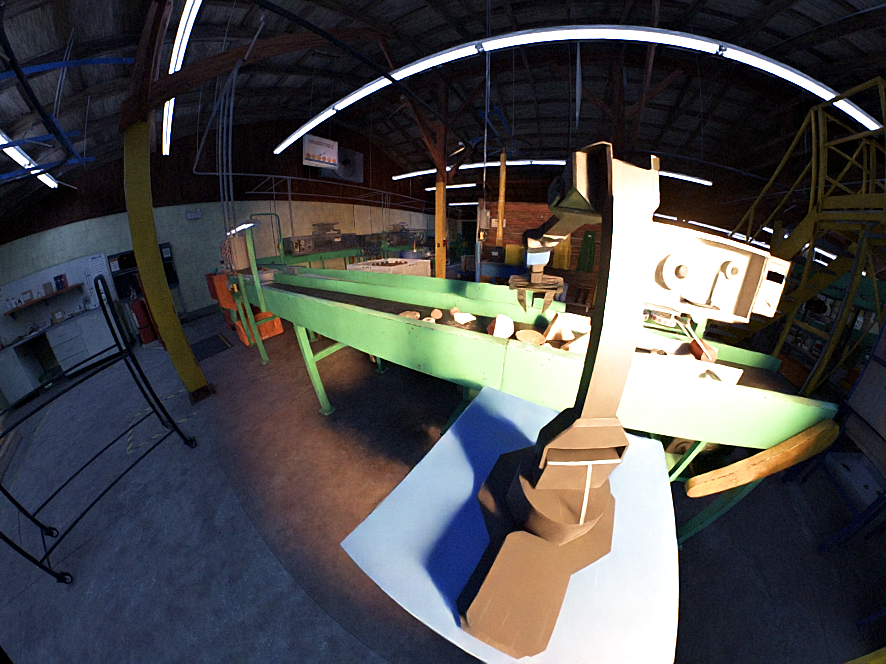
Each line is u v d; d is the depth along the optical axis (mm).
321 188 5075
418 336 687
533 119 4499
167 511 419
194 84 532
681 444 546
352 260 5870
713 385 353
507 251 2903
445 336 640
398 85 1199
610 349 166
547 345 610
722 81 1236
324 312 900
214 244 3020
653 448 312
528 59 2579
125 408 777
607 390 174
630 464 292
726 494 391
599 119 3830
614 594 124
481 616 107
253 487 766
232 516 585
